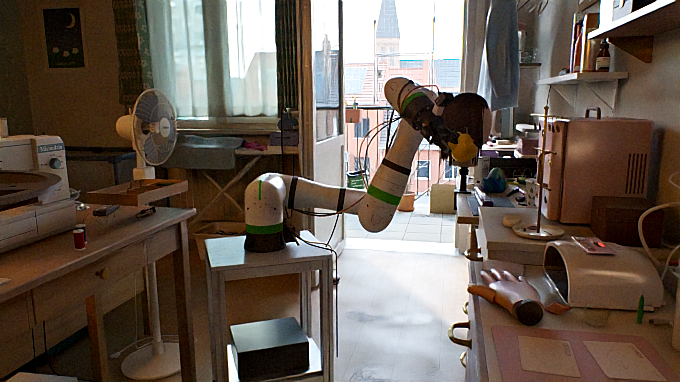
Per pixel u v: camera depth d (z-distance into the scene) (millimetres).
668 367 688
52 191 477
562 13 2441
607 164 1252
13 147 1341
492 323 830
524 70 3361
